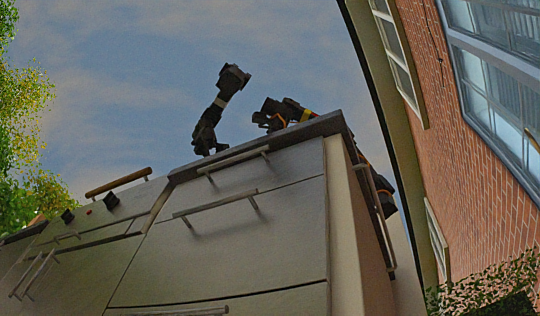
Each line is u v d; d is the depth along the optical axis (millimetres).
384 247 975
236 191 717
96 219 941
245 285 454
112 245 743
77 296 596
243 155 766
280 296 410
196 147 1218
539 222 1152
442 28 1805
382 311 549
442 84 2300
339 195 583
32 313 596
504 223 1673
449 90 2167
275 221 561
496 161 1612
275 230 539
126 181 1165
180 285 510
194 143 1193
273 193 645
